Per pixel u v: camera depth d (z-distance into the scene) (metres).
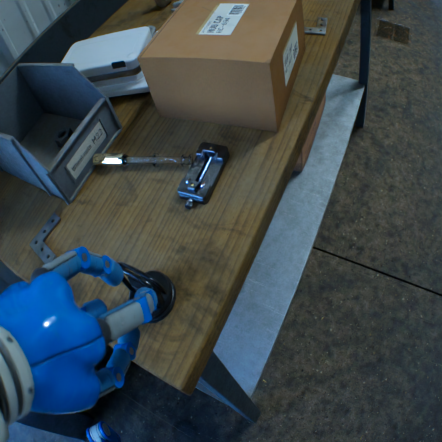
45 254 0.480
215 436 1.092
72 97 0.569
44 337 0.197
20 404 0.172
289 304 1.027
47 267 0.253
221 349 1.003
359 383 1.077
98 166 0.542
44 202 0.539
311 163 1.257
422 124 1.541
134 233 0.470
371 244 1.311
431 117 1.551
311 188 1.206
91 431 0.927
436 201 1.330
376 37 1.943
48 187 0.524
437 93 1.624
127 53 0.582
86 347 0.214
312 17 0.647
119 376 0.297
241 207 0.455
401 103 1.631
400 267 1.238
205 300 0.404
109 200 0.508
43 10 0.710
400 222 1.326
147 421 1.156
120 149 0.557
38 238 0.498
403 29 1.963
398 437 0.947
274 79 0.444
